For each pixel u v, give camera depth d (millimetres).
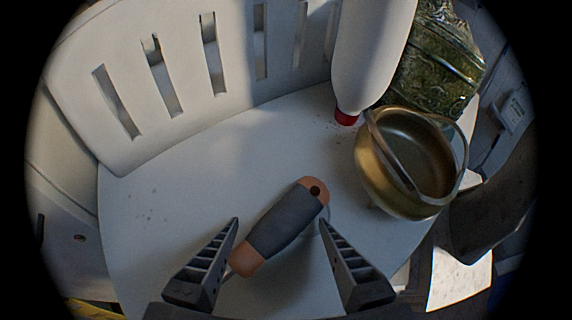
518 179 114
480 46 461
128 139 154
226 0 114
